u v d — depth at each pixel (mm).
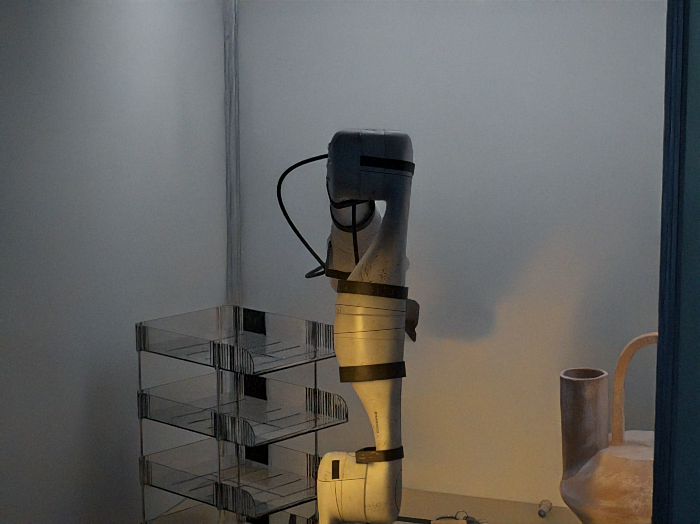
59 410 2707
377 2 3059
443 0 3013
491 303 3072
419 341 3136
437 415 3147
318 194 3163
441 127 3053
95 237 2776
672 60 1965
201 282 3139
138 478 2963
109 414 2855
